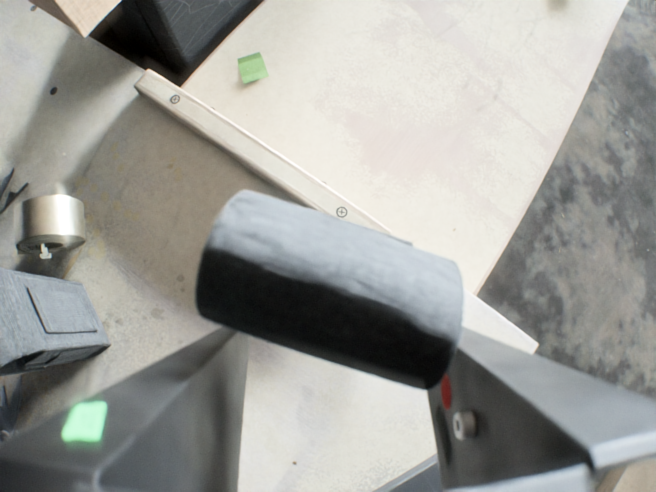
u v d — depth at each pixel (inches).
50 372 11.12
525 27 14.60
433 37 14.39
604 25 14.82
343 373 11.30
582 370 49.84
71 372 11.14
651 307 51.16
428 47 14.30
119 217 11.84
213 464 3.35
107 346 11.05
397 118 13.85
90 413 2.20
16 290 7.70
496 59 14.31
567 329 50.66
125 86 12.48
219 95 13.90
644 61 57.44
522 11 14.73
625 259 52.15
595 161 54.23
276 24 14.36
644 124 55.51
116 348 11.29
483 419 2.98
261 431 11.02
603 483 46.81
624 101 56.01
